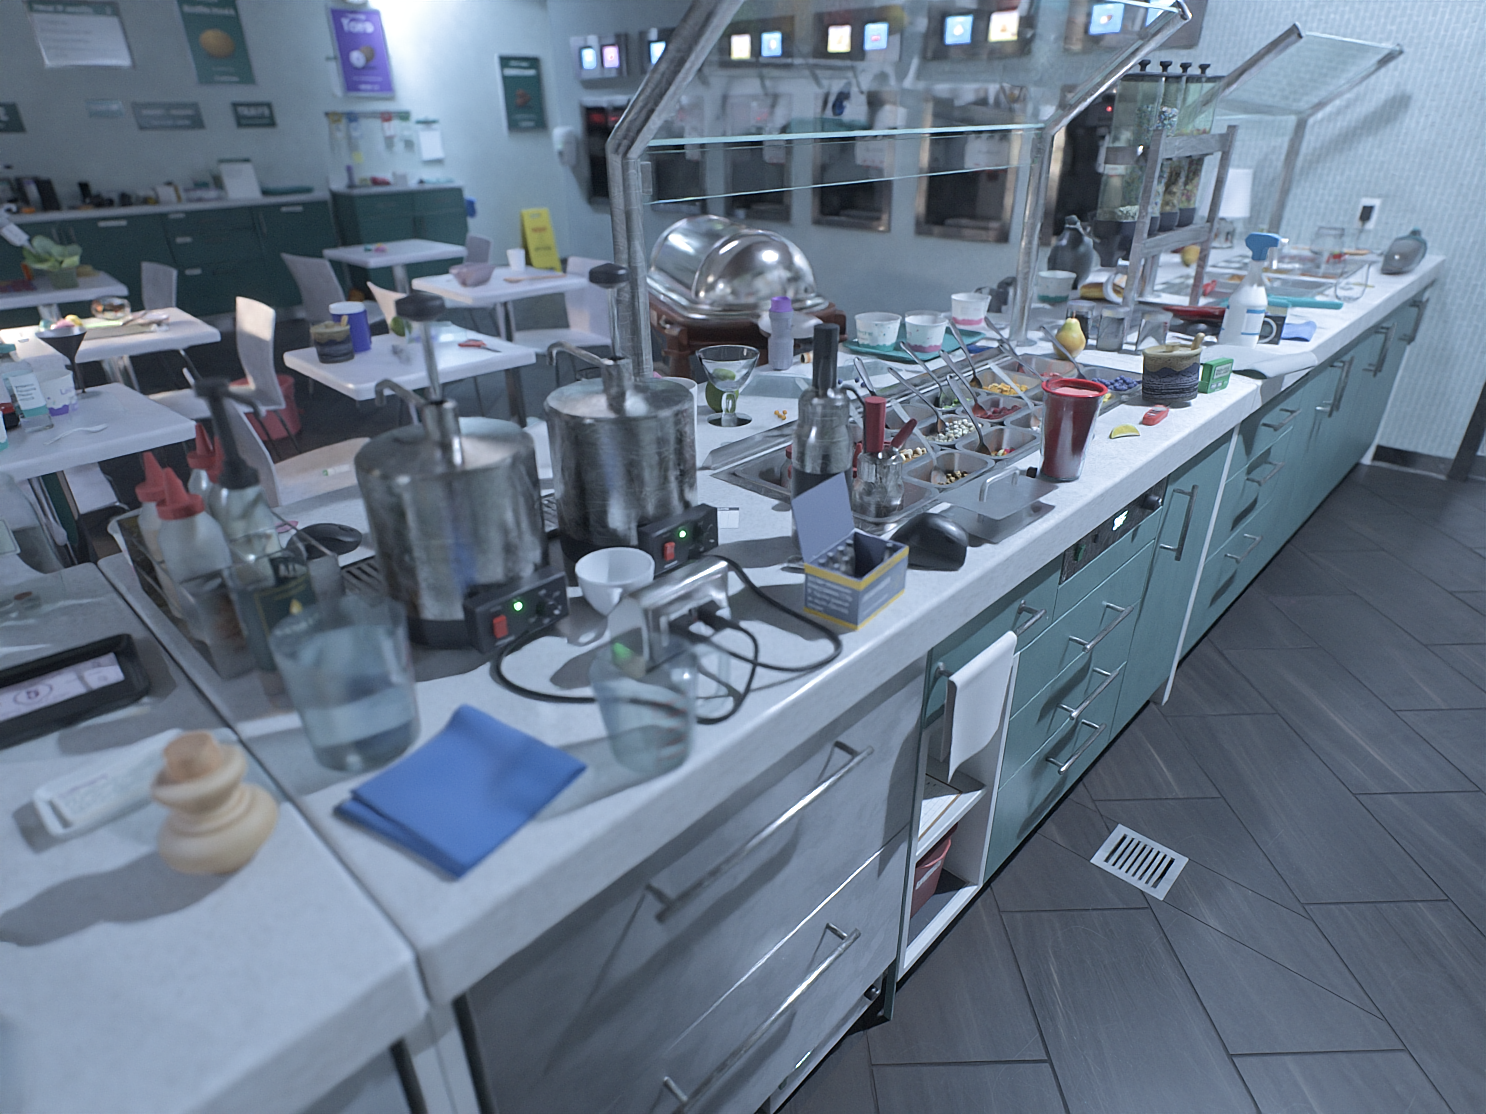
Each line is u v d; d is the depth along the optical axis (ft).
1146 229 6.957
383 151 24.528
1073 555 4.766
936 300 16.663
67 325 10.088
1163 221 7.693
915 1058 4.811
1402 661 8.160
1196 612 7.511
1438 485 11.883
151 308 14.470
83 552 7.393
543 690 3.048
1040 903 5.736
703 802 2.789
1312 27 11.430
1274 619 8.854
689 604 3.165
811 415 3.654
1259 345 7.262
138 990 2.018
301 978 2.041
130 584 3.782
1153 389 5.808
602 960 2.771
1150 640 6.589
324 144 23.414
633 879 2.756
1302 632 8.629
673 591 3.104
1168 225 7.715
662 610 3.069
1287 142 12.035
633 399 3.587
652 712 2.504
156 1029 1.931
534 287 12.336
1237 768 6.876
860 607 3.325
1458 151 10.864
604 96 21.015
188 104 20.972
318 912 2.210
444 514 2.979
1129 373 6.495
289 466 8.984
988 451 5.317
